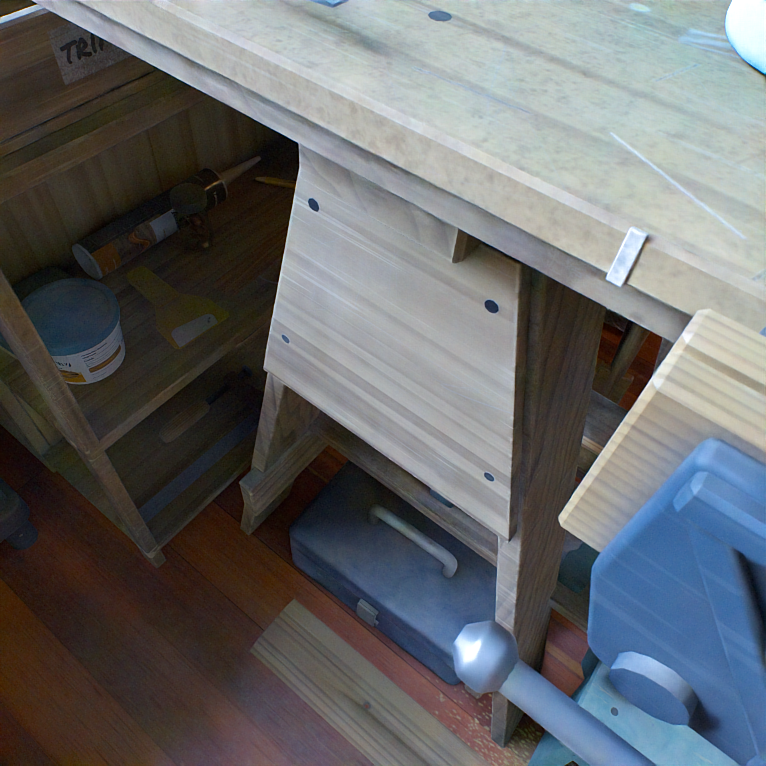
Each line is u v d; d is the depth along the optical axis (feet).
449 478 1.375
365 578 2.621
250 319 2.499
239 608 2.887
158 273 2.620
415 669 2.777
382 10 0.755
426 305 1.054
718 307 0.531
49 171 1.436
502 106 0.641
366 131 0.657
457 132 0.607
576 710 0.597
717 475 0.416
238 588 2.939
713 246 0.528
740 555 0.433
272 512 3.176
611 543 0.559
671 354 0.462
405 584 2.617
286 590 2.948
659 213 0.551
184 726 2.590
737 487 0.411
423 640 2.544
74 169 2.398
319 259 1.166
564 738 0.591
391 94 0.642
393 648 2.822
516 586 1.590
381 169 0.714
